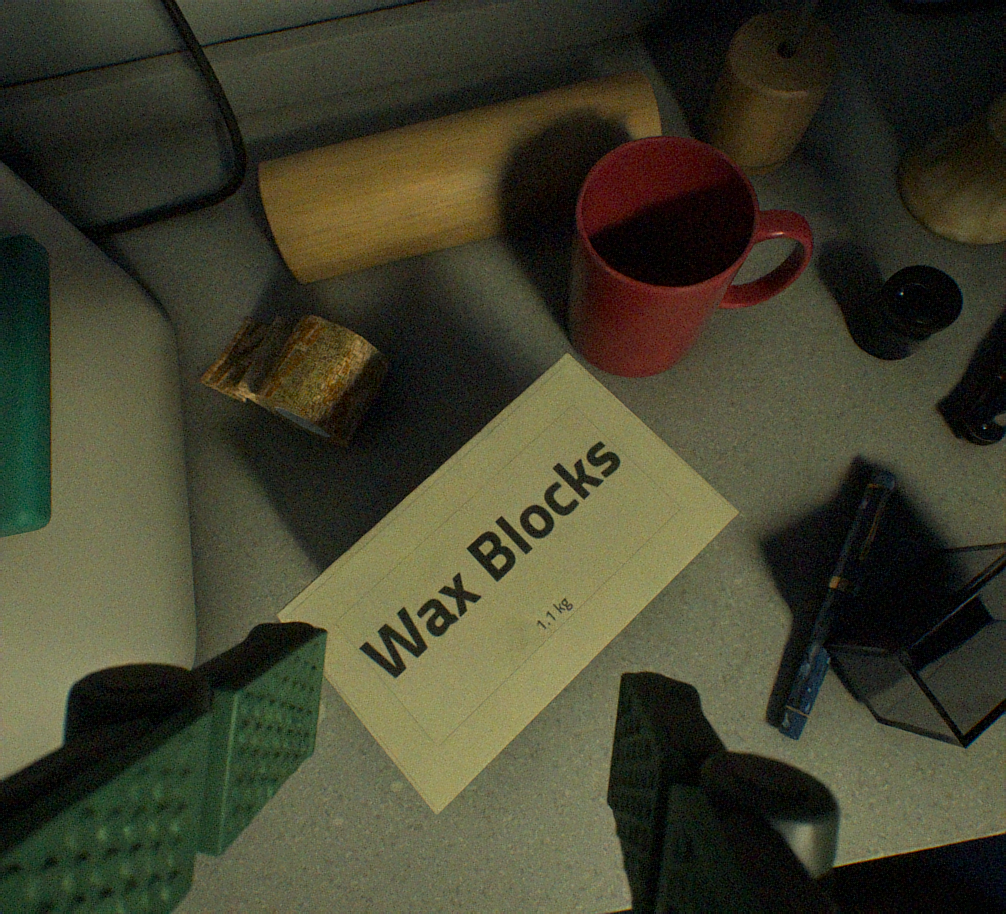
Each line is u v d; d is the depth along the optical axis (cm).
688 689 10.8
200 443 36.9
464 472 24.0
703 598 33.0
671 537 22.9
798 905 5.7
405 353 37.7
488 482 23.9
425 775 21.3
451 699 21.9
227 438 36.9
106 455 28.1
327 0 39.8
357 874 30.6
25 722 21.9
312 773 31.9
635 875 8.6
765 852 6.4
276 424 37.0
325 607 23.0
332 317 38.6
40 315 22.3
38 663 22.0
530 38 41.8
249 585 34.6
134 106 40.9
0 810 5.8
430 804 21.1
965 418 33.6
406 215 36.3
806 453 34.7
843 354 36.1
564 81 42.3
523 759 31.5
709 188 30.6
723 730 31.3
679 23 42.9
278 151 42.1
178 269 40.1
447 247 39.2
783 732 30.3
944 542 33.1
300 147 42.1
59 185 42.4
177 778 7.5
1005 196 35.4
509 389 36.7
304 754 11.7
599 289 29.2
